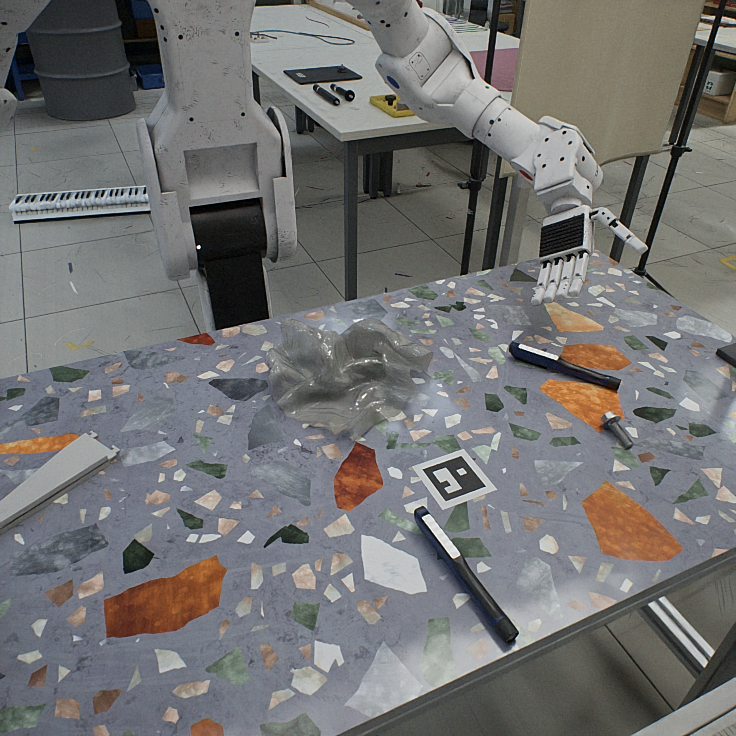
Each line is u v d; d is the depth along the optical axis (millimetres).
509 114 1096
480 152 1827
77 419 850
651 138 2067
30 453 799
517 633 610
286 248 1082
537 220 3305
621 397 907
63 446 810
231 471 781
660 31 1854
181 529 711
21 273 2780
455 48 1109
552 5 1655
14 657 592
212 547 693
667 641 1280
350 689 575
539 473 788
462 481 775
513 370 952
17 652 596
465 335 1023
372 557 686
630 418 872
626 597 653
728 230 3252
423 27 1067
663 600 1316
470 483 773
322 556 686
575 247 971
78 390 898
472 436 838
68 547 689
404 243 3070
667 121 2061
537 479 780
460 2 5894
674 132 4248
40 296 2631
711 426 862
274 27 3325
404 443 825
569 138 1009
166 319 2512
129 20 5394
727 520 735
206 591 650
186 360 957
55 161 3852
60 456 790
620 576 673
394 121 2081
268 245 1078
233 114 923
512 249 2482
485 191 3599
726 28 3552
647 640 1485
